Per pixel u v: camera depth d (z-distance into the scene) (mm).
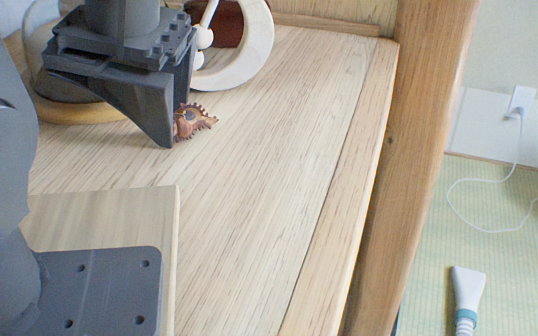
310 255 315
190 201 359
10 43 613
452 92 602
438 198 1515
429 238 1377
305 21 621
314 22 618
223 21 556
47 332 240
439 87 601
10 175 204
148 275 272
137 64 407
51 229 315
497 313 1164
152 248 289
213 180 378
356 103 471
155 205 334
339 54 561
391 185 721
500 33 1389
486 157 1663
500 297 1202
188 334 269
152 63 335
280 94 485
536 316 1151
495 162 1651
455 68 579
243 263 311
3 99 201
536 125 1526
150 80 343
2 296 225
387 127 664
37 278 254
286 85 500
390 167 702
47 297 258
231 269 307
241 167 391
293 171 387
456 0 528
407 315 1170
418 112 632
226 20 555
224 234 332
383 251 811
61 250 300
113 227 317
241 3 439
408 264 818
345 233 330
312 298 288
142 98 363
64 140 425
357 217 343
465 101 1563
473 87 1524
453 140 1667
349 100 475
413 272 1279
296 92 488
